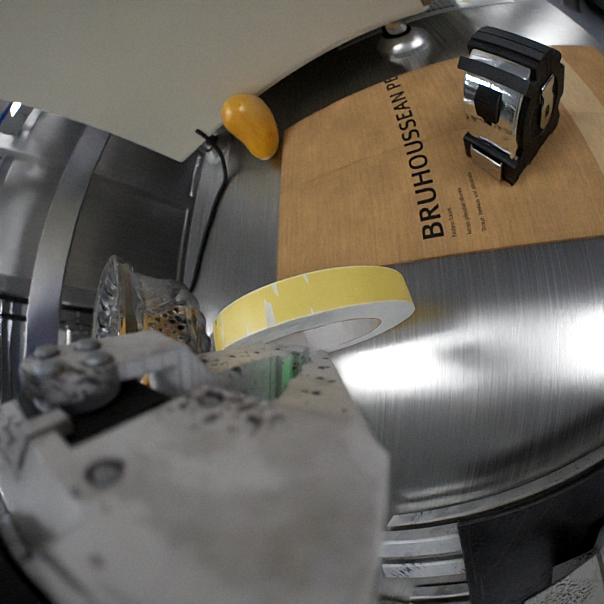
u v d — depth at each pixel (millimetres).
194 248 408
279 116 317
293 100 304
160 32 146
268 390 82
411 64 187
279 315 100
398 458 161
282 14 148
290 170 275
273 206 290
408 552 103
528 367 116
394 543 111
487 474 117
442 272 164
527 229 121
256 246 298
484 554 69
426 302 169
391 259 186
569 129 89
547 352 109
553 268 111
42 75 124
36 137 564
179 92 242
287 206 268
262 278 283
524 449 105
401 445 162
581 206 92
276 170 298
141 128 293
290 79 321
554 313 108
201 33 161
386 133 199
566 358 99
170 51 176
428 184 171
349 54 247
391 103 197
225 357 74
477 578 63
